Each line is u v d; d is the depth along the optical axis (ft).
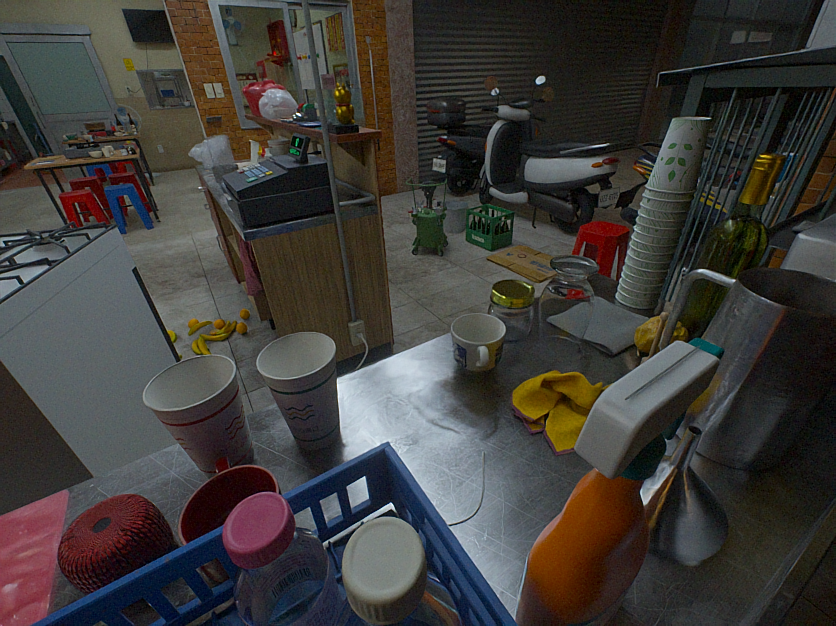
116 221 13.399
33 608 1.146
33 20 18.357
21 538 1.328
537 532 1.285
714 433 1.444
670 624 1.060
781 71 2.108
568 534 0.809
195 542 0.966
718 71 2.335
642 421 0.578
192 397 1.497
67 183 21.589
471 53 16.543
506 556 1.224
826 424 1.628
